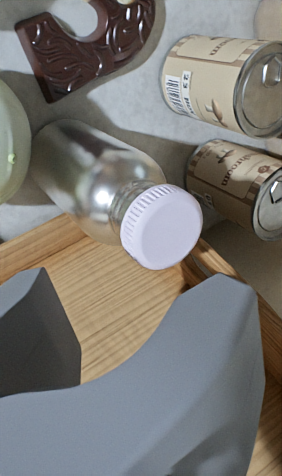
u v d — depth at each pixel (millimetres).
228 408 133
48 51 330
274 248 465
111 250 408
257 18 417
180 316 141
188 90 367
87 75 354
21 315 170
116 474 100
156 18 376
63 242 407
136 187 259
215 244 495
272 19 400
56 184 305
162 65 393
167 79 389
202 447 124
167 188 244
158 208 236
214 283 158
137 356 127
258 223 397
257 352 162
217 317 140
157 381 118
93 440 108
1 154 281
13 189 317
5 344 162
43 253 401
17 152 291
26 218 391
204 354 125
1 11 313
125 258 400
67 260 405
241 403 144
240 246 481
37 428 115
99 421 112
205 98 350
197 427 118
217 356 124
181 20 389
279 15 392
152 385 118
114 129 400
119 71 378
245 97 326
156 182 277
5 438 114
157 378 119
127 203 253
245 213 392
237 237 495
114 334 349
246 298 149
